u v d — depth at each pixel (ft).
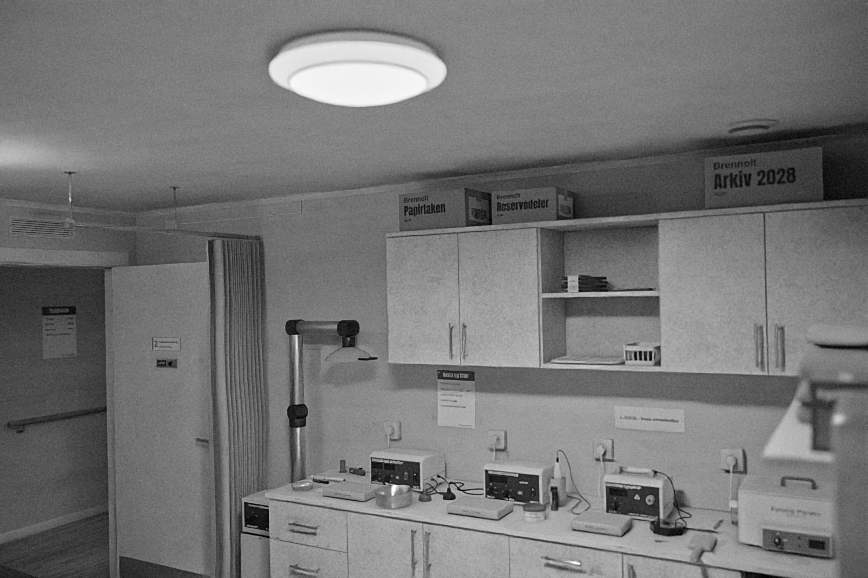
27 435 19.306
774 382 9.851
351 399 13.239
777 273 8.869
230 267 13.455
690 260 9.359
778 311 8.866
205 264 14.103
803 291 8.733
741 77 6.733
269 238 14.166
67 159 9.918
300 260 13.796
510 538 9.589
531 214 10.550
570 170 11.179
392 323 11.556
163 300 14.675
